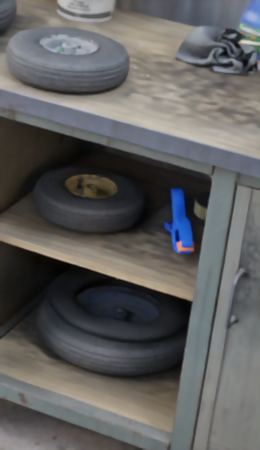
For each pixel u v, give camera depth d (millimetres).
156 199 3197
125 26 3156
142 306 3292
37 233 2964
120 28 3138
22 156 3078
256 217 2603
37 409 3005
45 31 2821
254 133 2629
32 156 3130
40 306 3227
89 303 3280
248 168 2533
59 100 2671
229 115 2702
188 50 2995
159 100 2735
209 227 2650
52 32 2825
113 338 3052
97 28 3118
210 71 2932
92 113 2630
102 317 3101
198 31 2962
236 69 2931
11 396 3023
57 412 2984
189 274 2870
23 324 3267
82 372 3102
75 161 3347
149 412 2985
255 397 2757
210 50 2964
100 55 2719
